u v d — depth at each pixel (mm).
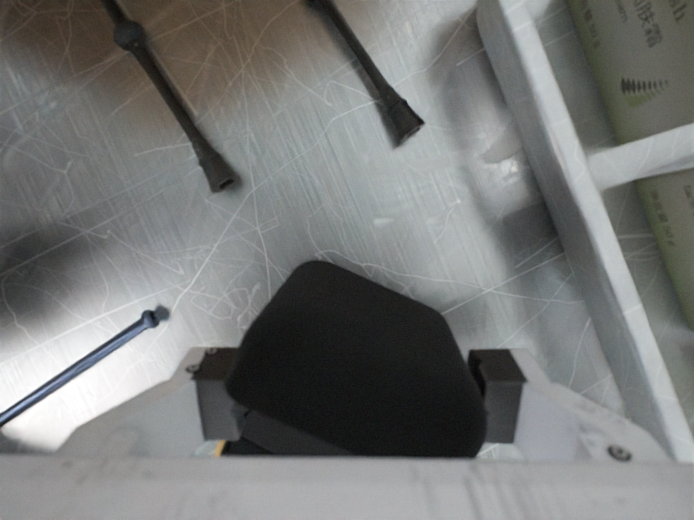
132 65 164
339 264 169
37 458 68
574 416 88
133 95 164
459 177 167
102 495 61
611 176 163
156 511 58
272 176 167
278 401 90
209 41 163
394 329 104
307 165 166
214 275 169
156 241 168
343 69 164
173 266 168
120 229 167
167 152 166
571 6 158
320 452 148
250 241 168
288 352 88
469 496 60
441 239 168
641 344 126
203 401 102
